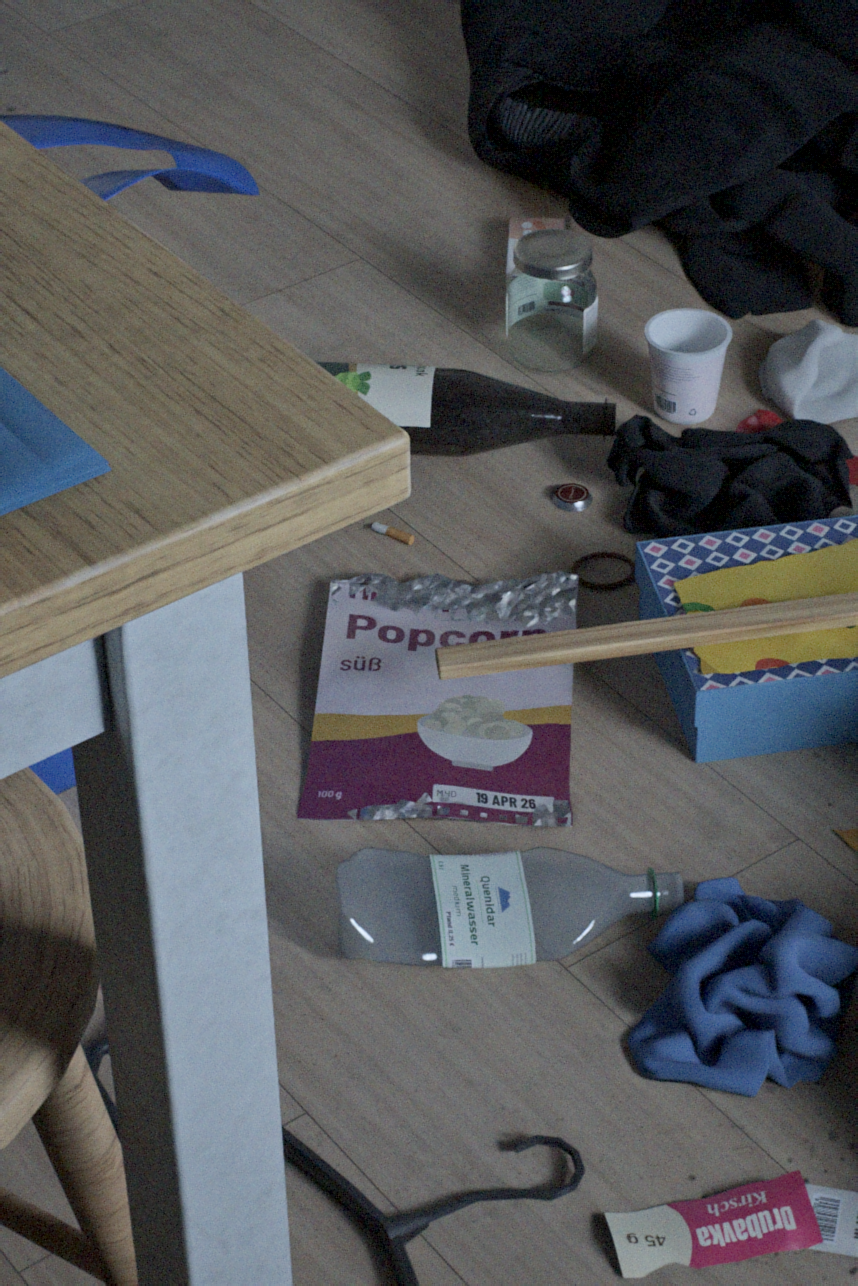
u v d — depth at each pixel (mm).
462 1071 1648
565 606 1969
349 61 2650
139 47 2679
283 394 884
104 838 979
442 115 2565
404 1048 1663
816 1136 1606
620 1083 1639
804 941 1650
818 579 1898
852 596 1856
